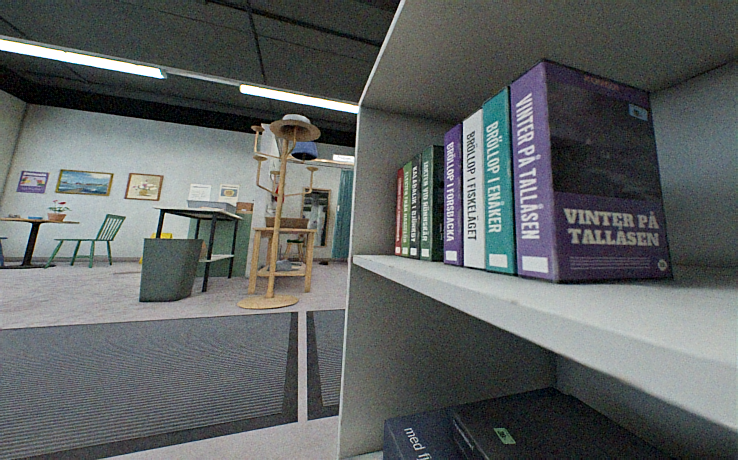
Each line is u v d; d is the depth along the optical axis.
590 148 0.178
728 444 0.316
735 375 0.051
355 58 3.175
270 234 2.532
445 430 0.324
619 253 0.173
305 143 1.840
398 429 0.324
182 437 0.493
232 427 0.522
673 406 0.364
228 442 0.486
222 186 4.440
